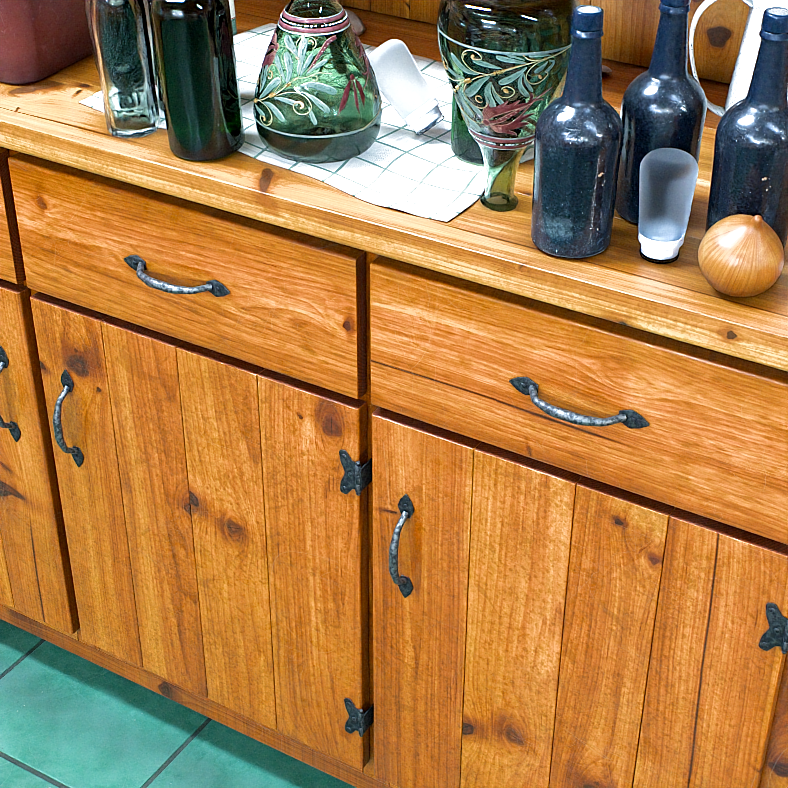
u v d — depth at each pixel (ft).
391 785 6.078
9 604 6.853
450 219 4.560
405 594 5.354
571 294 4.283
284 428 5.279
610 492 4.648
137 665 6.653
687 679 4.833
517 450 4.745
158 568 6.094
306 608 5.706
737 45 5.449
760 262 4.042
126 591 6.297
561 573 4.903
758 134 4.116
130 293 5.367
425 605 5.335
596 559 4.791
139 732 6.713
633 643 4.883
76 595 6.517
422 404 4.868
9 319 5.819
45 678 7.003
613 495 4.635
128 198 5.135
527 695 5.278
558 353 4.471
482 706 5.436
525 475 4.778
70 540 6.336
